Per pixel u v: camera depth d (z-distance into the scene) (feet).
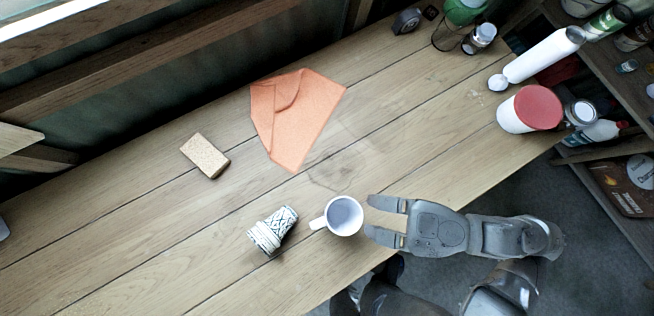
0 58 1.037
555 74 4.506
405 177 2.044
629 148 3.962
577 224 5.000
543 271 1.264
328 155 2.044
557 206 5.057
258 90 2.117
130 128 2.129
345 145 2.072
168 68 1.780
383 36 2.330
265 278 1.811
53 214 1.818
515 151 2.155
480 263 4.715
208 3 1.500
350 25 2.331
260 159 2.002
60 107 1.415
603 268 4.838
